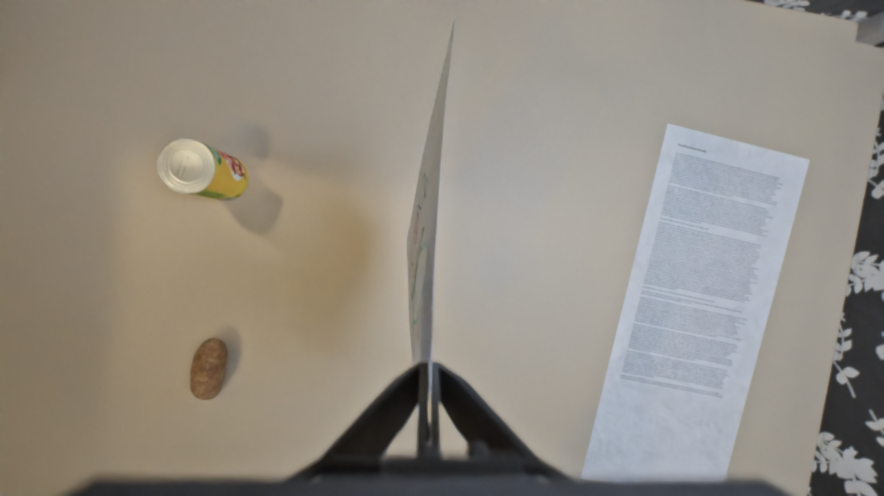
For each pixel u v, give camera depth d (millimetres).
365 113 567
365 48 560
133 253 556
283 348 582
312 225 572
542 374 615
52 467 569
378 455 104
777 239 628
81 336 559
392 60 564
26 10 524
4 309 549
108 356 564
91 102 538
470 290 597
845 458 617
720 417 643
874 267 609
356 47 559
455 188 584
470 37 570
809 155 623
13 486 566
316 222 572
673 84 598
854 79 619
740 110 609
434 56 568
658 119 600
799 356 646
